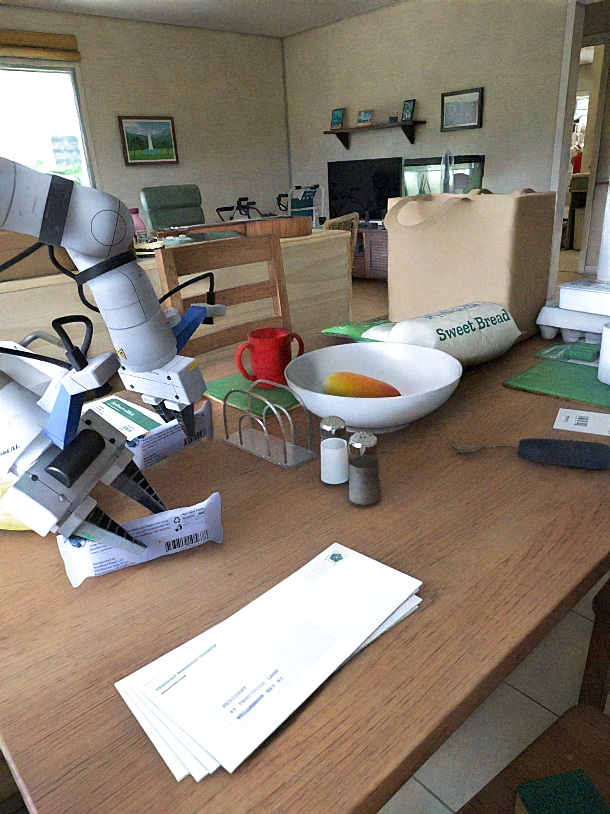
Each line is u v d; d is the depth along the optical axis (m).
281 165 6.628
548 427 0.859
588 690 0.987
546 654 1.420
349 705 0.434
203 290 1.838
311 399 0.815
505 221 1.127
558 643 1.450
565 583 0.544
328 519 0.665
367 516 0.666
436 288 1.287
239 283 1.921
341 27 5.629
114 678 0.469
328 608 0.522
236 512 0.689
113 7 4.807
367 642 0.486
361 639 0.486
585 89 9.389
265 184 6.548
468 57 4.784
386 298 5.318
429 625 0.504
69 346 0.477
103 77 5.153
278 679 0.452
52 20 4.789
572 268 6.213
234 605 0.541
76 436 0.568
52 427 0.525
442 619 0.510
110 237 0.629
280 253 1.774
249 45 6.003
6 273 1.462
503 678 0.478
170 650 0.494
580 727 0.732
